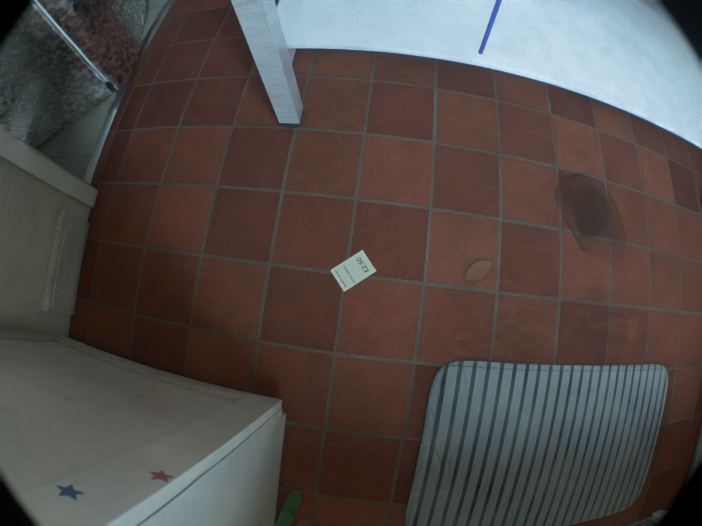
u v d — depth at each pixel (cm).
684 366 64.6
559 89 80.6
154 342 73.4
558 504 61.0
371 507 64.8
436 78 82.1
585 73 55.3
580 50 56.5
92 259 77.8
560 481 62.3
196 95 84.6
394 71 82.7
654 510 56.1
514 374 68.2
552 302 70.8
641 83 54.9
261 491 52.0
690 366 64.3
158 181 80.4
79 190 73.1
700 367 63.7
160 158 81.6
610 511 58.4
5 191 48.7
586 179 75.5
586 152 76.8
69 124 86.9
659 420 62.2
